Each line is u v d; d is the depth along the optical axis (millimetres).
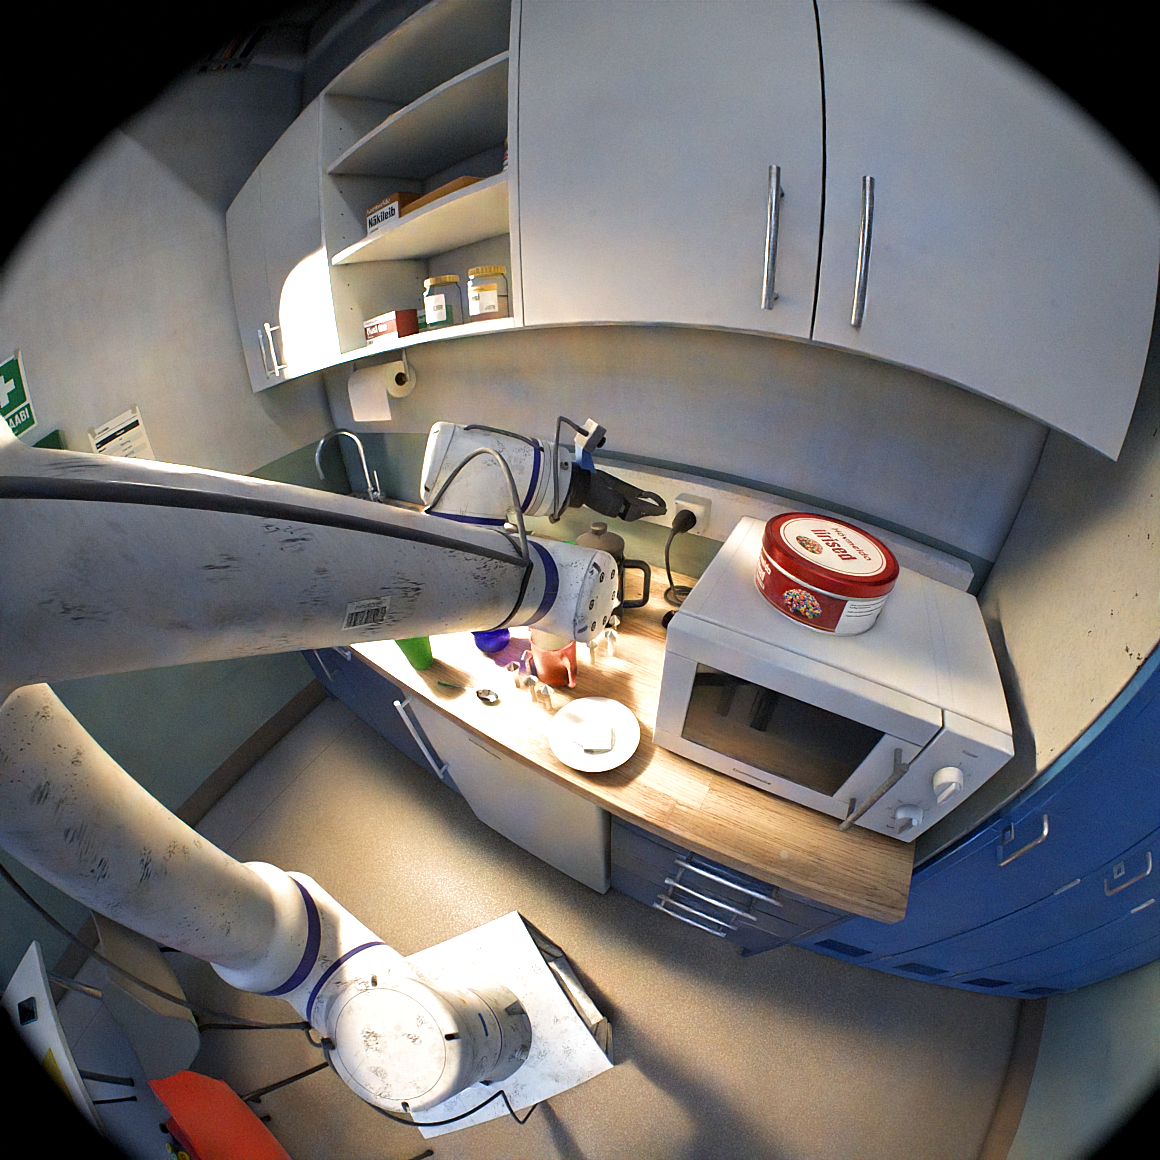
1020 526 496
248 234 527
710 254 327
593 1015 836
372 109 309
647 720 701
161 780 1035
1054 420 231
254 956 219
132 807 146
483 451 351
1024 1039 484
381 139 320
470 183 393
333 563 159
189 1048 317
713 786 603
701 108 193
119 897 109
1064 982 438
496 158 485
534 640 740
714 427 767
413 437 1218
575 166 296
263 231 508
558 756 624
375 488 1395
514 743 664
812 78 116
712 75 153
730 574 556
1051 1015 452
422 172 515
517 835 1211
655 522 923
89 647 64
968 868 436
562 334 779
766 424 709
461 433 402
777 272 309
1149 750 184
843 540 486
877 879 461
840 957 902
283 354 785
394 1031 247
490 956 524
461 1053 244
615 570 439
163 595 87
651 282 379
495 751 780
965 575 606
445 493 417
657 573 1039
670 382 749
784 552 453
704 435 789
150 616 84
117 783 140
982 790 429
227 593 112
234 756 1396
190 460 908
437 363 980
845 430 634
